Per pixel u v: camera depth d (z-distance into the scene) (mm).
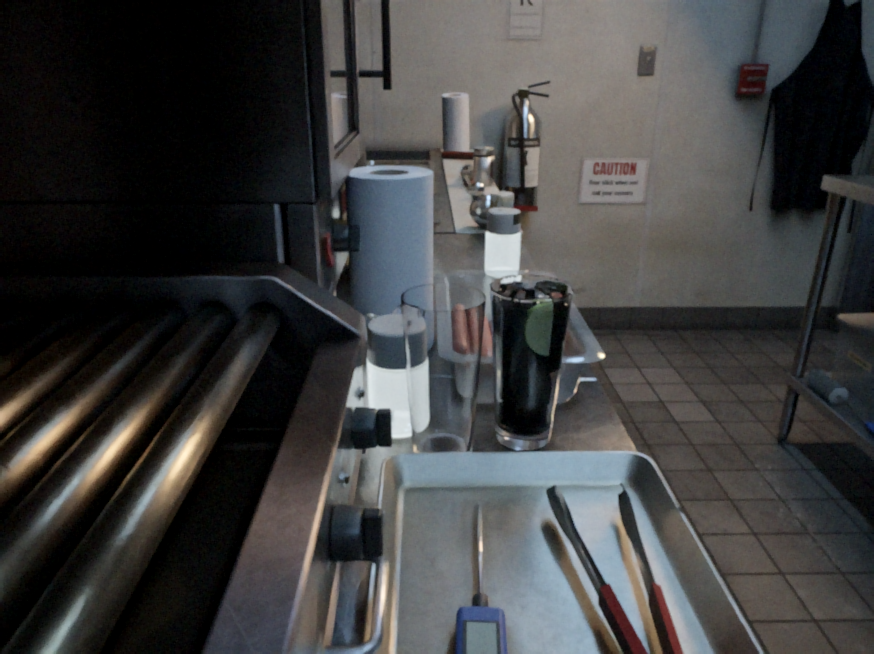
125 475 547
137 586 431
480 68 2793
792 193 2948
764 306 3225
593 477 592
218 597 423
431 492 577
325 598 356
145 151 612
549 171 2960
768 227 3075
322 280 673
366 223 771
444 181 2093
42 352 451
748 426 2391
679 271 3148
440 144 2906
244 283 542
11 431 385
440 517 545
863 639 1507
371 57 2769
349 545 371
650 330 3247
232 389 417
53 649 225
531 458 591
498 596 465
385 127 2875
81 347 470
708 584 453
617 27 2744
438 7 2703
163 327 512
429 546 513
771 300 3212
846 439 2312
